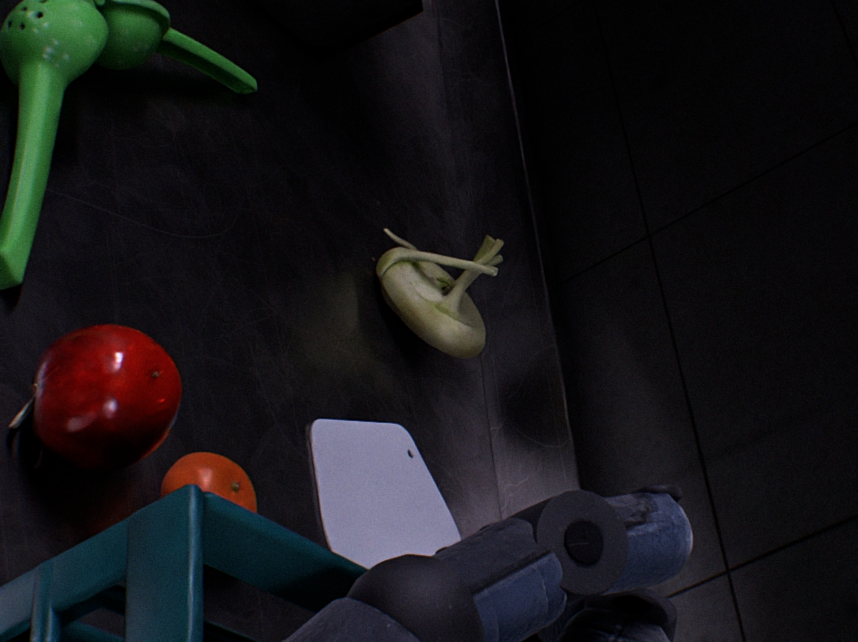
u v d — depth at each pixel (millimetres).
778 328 1033
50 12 774
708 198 1131
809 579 926
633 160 1199
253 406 859
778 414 998
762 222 1087
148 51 859
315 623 214
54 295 754
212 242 900
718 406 1031
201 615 511
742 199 1110
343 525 877
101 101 867
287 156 1030
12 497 667
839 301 1013
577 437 1057
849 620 897
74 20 777
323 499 871
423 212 1179
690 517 1001
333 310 987
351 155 1116
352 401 955
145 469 753
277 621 787
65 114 832
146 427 668
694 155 1161
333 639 208
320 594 609
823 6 1156
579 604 258
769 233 1079
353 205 1081
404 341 1052
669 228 1140
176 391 684
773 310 1043
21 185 739
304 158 1049
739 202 1110
